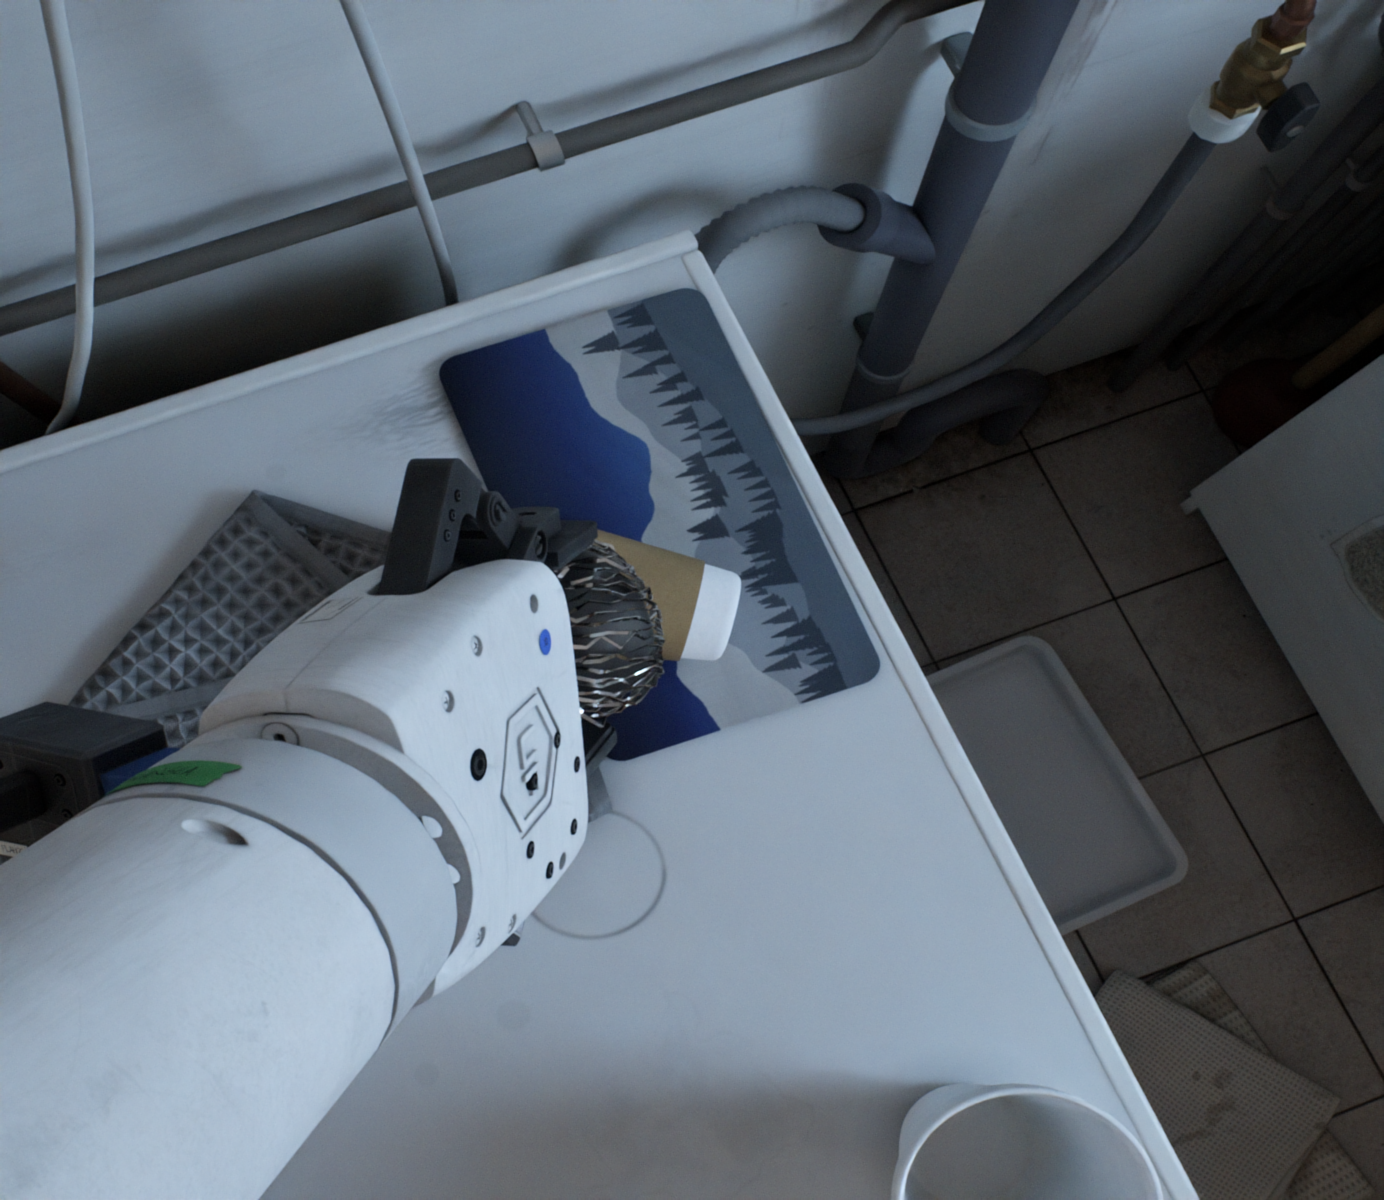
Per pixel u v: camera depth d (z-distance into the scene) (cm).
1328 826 146.4
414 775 29.0
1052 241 113.7
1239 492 135.9
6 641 63.6
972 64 70.2
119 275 64.3
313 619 33.0
